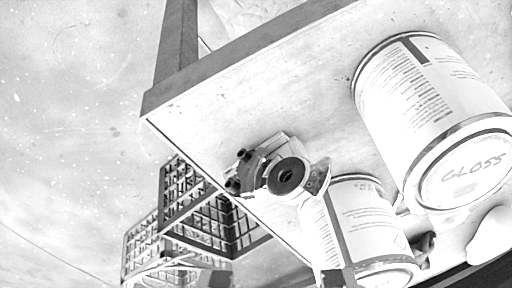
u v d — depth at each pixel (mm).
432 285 1452
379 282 359
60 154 1311
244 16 556
